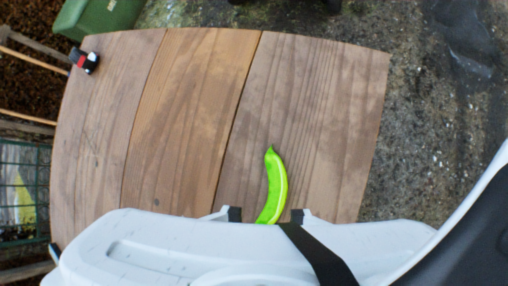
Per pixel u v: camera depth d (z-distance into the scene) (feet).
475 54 3.035
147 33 1.010
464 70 3.047
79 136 1.025
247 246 0.302
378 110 0.782
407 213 2.957
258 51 0.879
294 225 0.377
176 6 4.107
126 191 0.906
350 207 0.756
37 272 2.427
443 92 3.066
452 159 2.936
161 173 0.882
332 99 0.811
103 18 3.254
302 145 0.807
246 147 0.837
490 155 2.812
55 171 1.061
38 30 2.637
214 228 0.344
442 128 3.019
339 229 0.374
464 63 3.058
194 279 0.208
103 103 1.007
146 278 0.184
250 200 0.810
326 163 0.787
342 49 0.829
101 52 1.080
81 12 2.594
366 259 0.284
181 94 0.912
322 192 0.777
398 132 3.126
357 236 0.347
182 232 0.312
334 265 0.205
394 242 0.319
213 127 0.867
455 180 2.887
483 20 3.058
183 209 0.847
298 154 0.805
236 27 3.748
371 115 0.784
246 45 0.892
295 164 0.803
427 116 3.080
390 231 0.359
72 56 0.862
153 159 0.897
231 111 0.864
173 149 0.885
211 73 0.900
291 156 0.808
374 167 3.122
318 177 0.785
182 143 0.881
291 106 0.830
